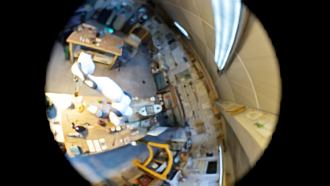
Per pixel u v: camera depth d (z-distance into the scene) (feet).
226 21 0.532
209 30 1.769
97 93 4.151
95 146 1.443
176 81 10.467
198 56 8.415
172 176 2.656
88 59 0.934
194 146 7.762
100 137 1.836
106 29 5.392
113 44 4.121
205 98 7.924
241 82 1.387
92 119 1.892
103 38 3.365
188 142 7.045
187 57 9.680
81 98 1.703
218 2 0.315
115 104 1.305
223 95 4.395
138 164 3.574
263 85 0.460
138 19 7.359
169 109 9.771
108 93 1.108
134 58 9.268
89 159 1.491
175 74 10.476
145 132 3.832
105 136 2.039
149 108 3.998
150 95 9.303
